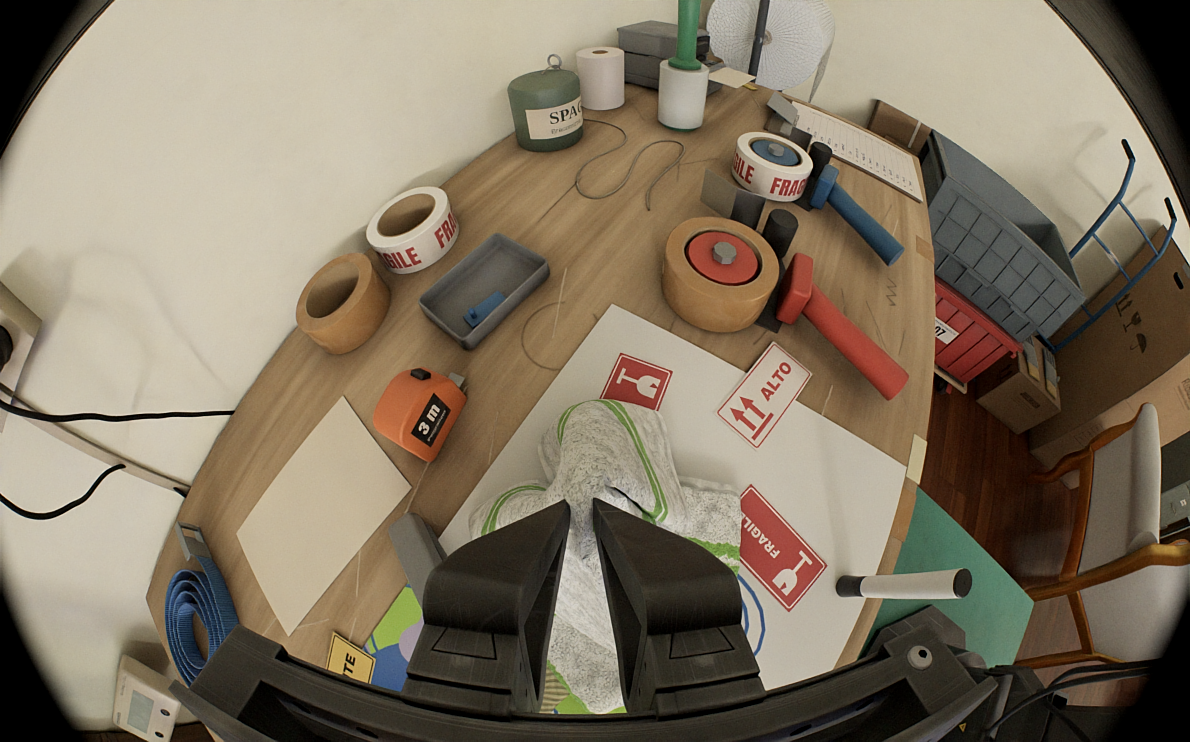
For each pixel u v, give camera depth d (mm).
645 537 90
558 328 356
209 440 314
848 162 496
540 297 374
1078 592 316
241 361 335
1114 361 459
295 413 325
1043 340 905
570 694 193
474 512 264
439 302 377
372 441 308
